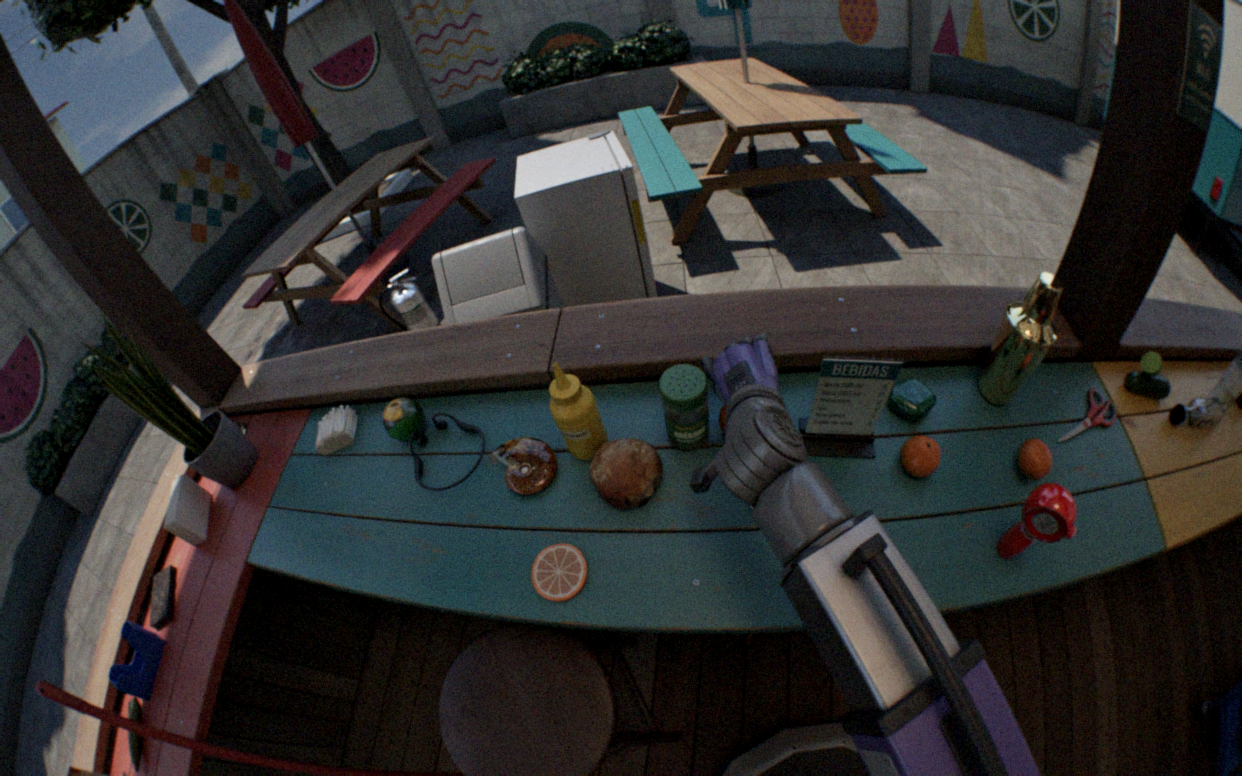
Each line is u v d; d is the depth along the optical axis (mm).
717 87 2203
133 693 538
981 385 506
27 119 346
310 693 1209
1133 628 584
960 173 2329
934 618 221
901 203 2260
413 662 1463
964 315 550
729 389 481
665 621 495
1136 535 275
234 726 889
